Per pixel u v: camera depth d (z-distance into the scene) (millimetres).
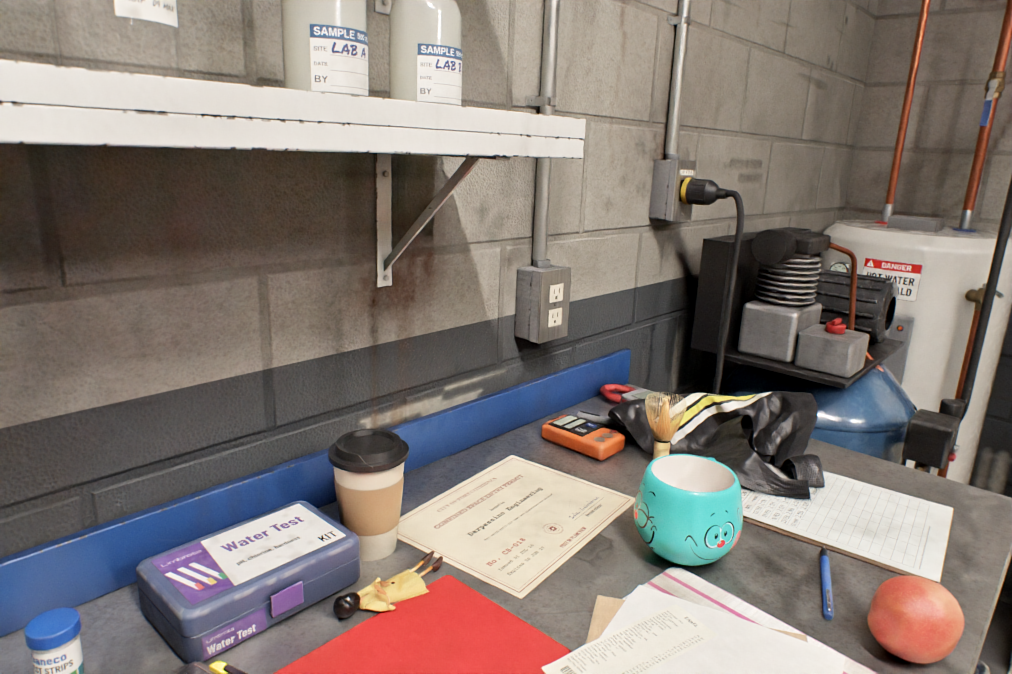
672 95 1321
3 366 606
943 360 1754
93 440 676
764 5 1565
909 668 646
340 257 849
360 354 904
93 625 656
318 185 805
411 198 913
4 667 601
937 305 1722
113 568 699
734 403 1088
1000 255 1519
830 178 2152
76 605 679
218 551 687
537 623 687
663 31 1278
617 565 790
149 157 660
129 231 660
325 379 870
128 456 704
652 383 1536
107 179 637
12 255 594
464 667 621
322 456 870
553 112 1052
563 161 1136
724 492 750
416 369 985
